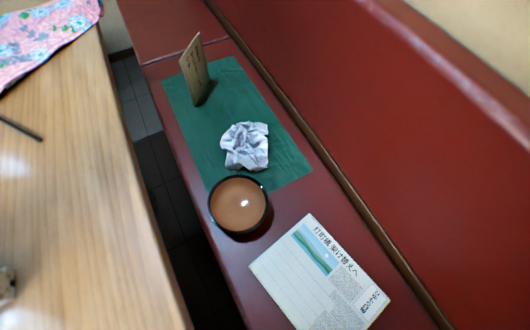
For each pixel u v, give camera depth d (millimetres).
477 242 343
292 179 665
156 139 1227
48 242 301
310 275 546
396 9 339
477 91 271
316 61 533
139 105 1332
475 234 342
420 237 456
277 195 644
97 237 306
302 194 646
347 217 618
